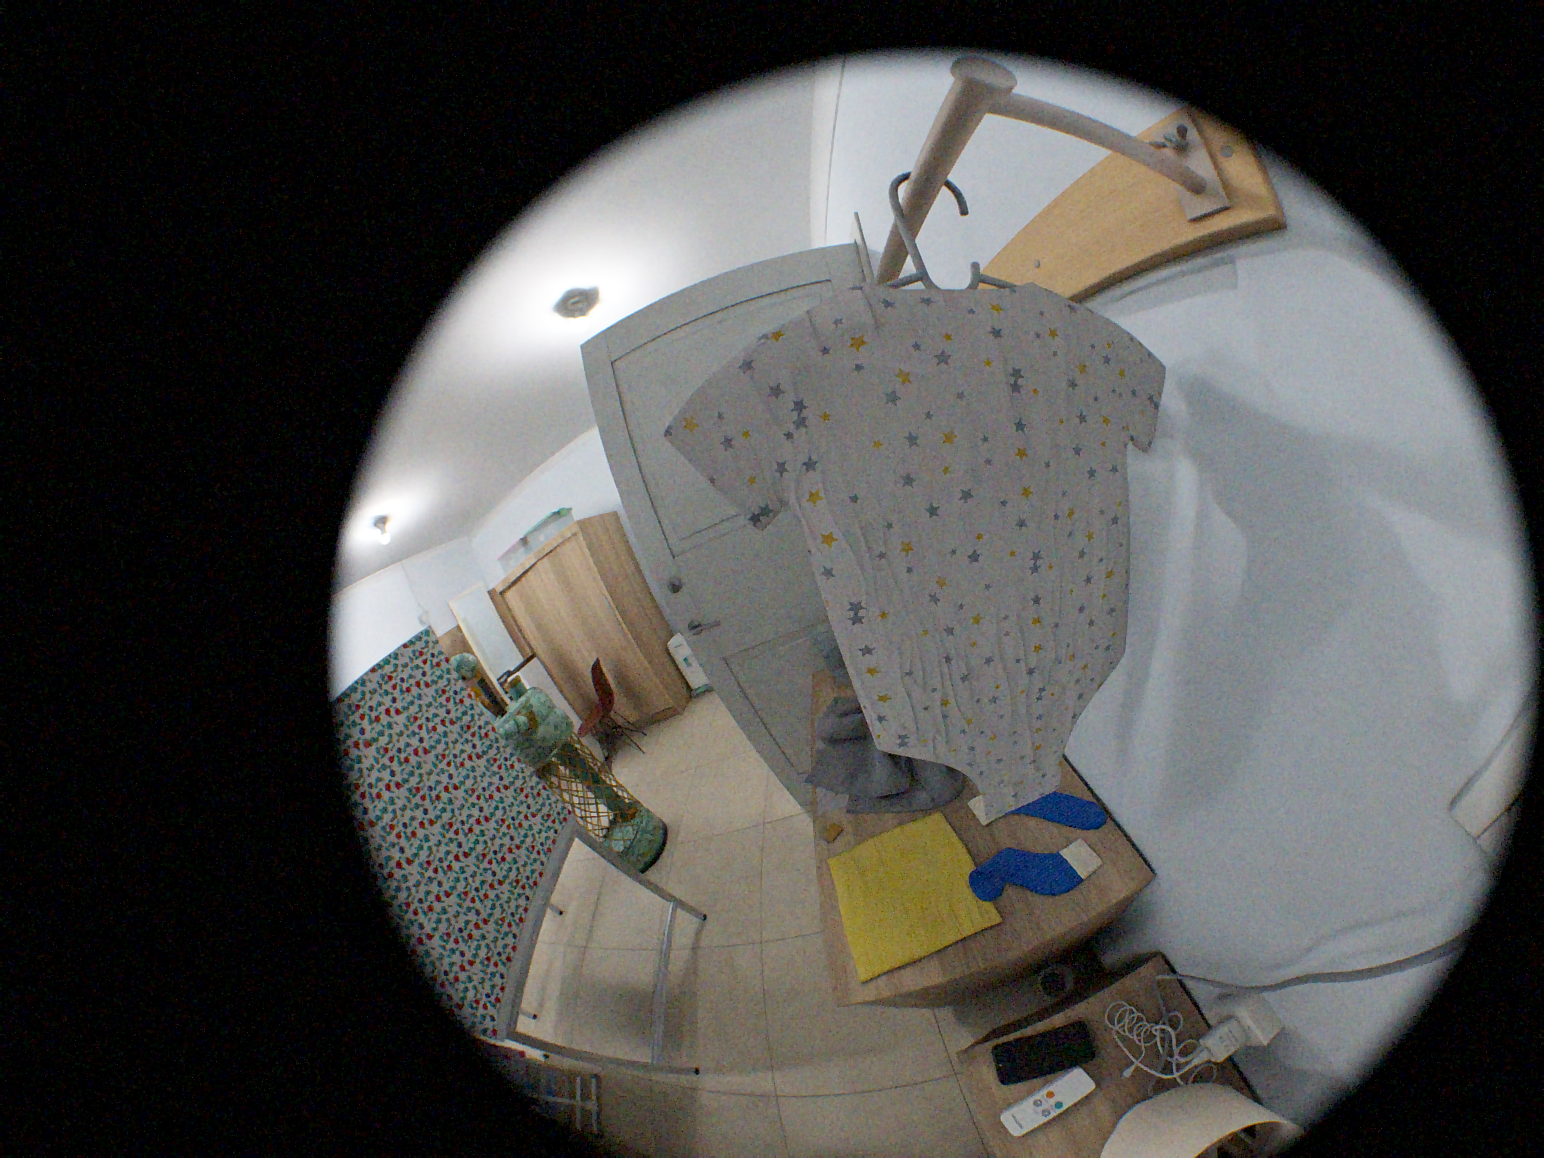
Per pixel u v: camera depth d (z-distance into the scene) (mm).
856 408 130
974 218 209
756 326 600
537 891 378
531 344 434
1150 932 407
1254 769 206
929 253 328
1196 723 271
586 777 1089
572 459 1623
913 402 133
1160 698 317
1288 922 152
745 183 336
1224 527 186
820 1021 674
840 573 173
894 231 112
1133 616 325
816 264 541
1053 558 204
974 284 116
